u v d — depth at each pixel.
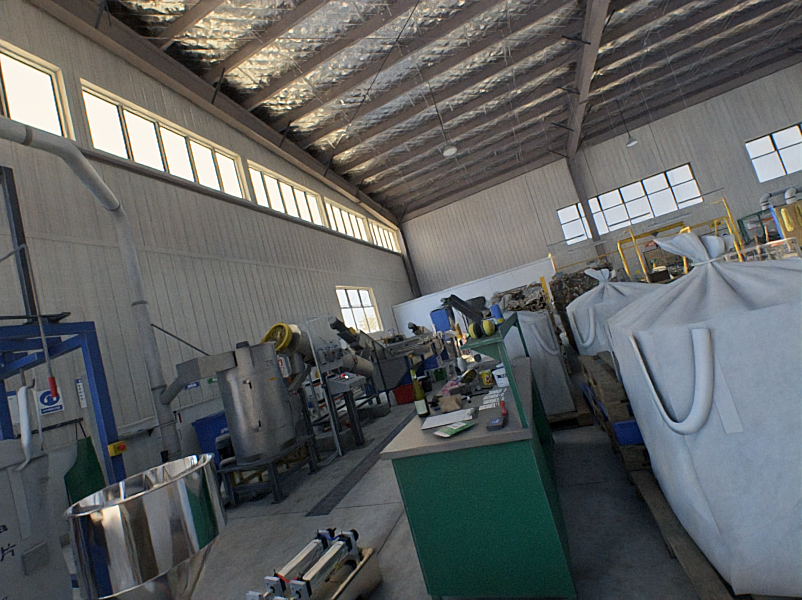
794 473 1.161
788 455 1.167
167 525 1.257
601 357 3.048
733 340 1.217
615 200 16.862
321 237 12.239
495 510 1.554
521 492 1.514
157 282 6.297
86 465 4.524
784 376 1.163
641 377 1.576
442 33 8.916
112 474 2.214
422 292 20.206
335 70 9.461
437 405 2.339
